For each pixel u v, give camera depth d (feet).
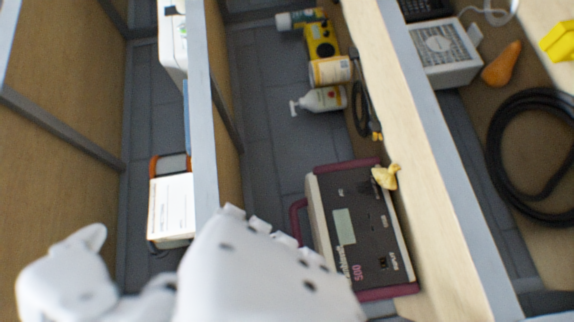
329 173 2.296
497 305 1.291
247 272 0.315
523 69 2.474
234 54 3.724
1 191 1.839
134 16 4.080
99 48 3.216
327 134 3.296
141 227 3.020
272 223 2.971
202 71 1.819
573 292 2.626
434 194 1.600
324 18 3.165
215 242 0.355
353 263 2.031
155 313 0.280
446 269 1.604
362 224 2.131
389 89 1.967
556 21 2.136
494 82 2.575
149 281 2.829
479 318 1.373
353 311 0.367
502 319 1.271
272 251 0.411
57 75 2.500
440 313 1.761
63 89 2.545
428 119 1.629
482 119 3.057
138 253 2.928
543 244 2.562
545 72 2.284
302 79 3.575
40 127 2.228
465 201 1.459
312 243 2.883
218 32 3.220
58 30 2.605
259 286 0.303
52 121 2.268
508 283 1.320
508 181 2.808
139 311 0.280
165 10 2.660
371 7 2.043
